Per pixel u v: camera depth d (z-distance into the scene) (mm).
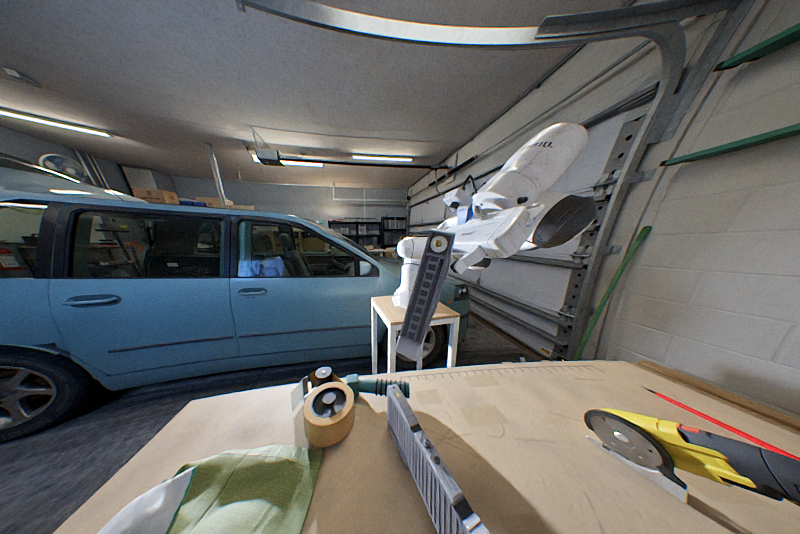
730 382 1293
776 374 1209
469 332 2535
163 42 1882
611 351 1646
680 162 1332
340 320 1592
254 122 2786
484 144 2889
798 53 1206
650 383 606
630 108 1508
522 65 1977
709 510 375
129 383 1516
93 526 346
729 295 1265
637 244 1472
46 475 1283
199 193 5851
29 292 1316
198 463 367
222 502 330
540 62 1979
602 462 403
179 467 390
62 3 1803
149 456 414
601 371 633
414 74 1957
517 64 1960
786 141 1187
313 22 1055
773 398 1225
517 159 352
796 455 482
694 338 1352
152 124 3151
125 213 1429
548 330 1999
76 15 1856
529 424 451
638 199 1489
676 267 1380
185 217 1469
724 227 1270
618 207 1517
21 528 1114
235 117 2714
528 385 556
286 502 326
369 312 1613
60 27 1986
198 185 5808
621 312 1580
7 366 1394
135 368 1470
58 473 1279
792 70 1207
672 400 530
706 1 1294
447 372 593
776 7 1267
